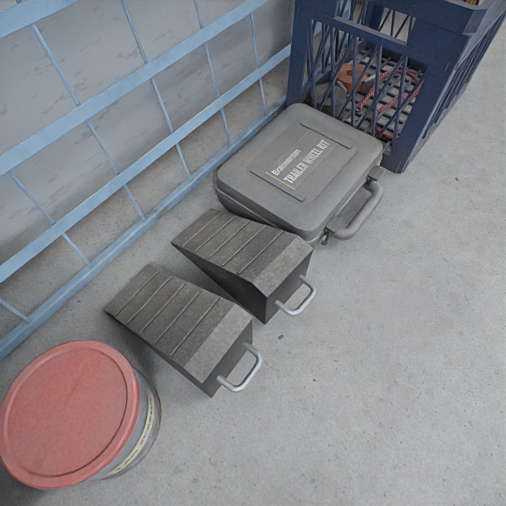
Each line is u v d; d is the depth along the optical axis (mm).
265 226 507
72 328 509
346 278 551
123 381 356
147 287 510
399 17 951
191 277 551
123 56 519
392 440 437
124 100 562
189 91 669
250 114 747
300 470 421
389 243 584
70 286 523
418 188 644
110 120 561
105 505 403
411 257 570
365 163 575
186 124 561
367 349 495
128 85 458
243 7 551
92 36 467
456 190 642
